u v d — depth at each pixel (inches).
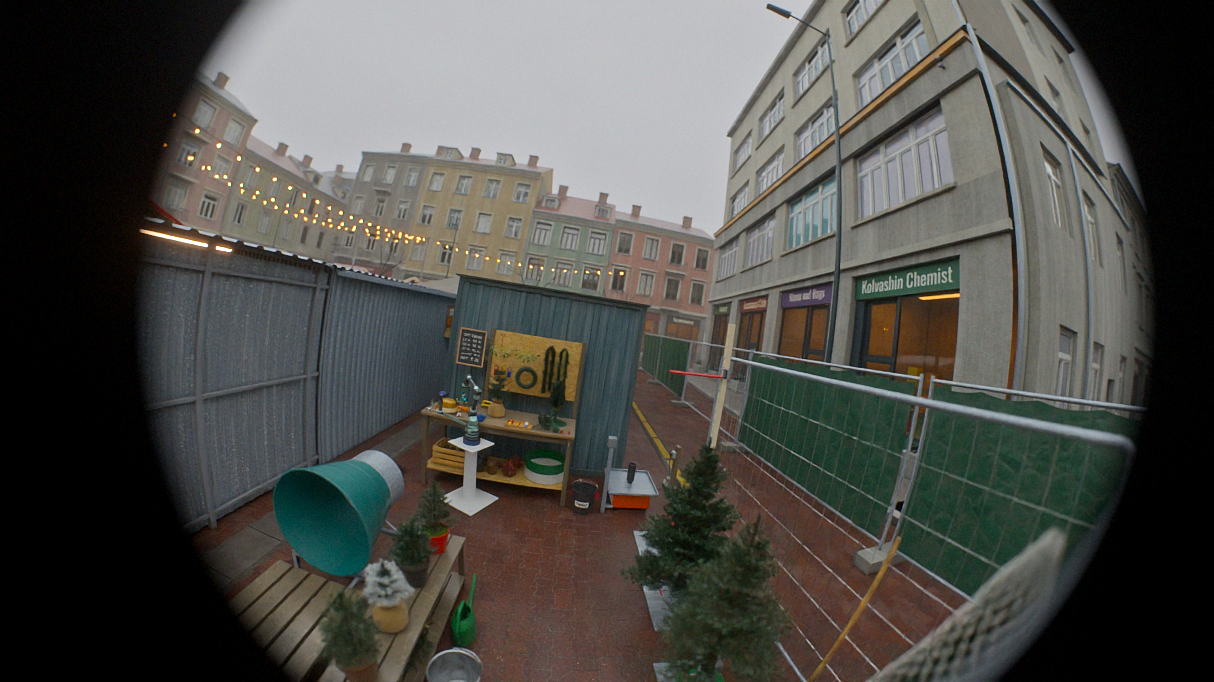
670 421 289.49
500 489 123.41
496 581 71.28
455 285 398.73
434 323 201.51
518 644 52.24
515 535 95.09
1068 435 19.74
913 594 70.05
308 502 46.80
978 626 11.49
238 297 55.55
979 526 61.01
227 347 52.73
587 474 153.78
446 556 58.71
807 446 152.24
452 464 116.38
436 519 58.75
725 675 49.93
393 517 83.09
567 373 144.58
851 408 129.10
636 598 75.63
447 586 59.83
